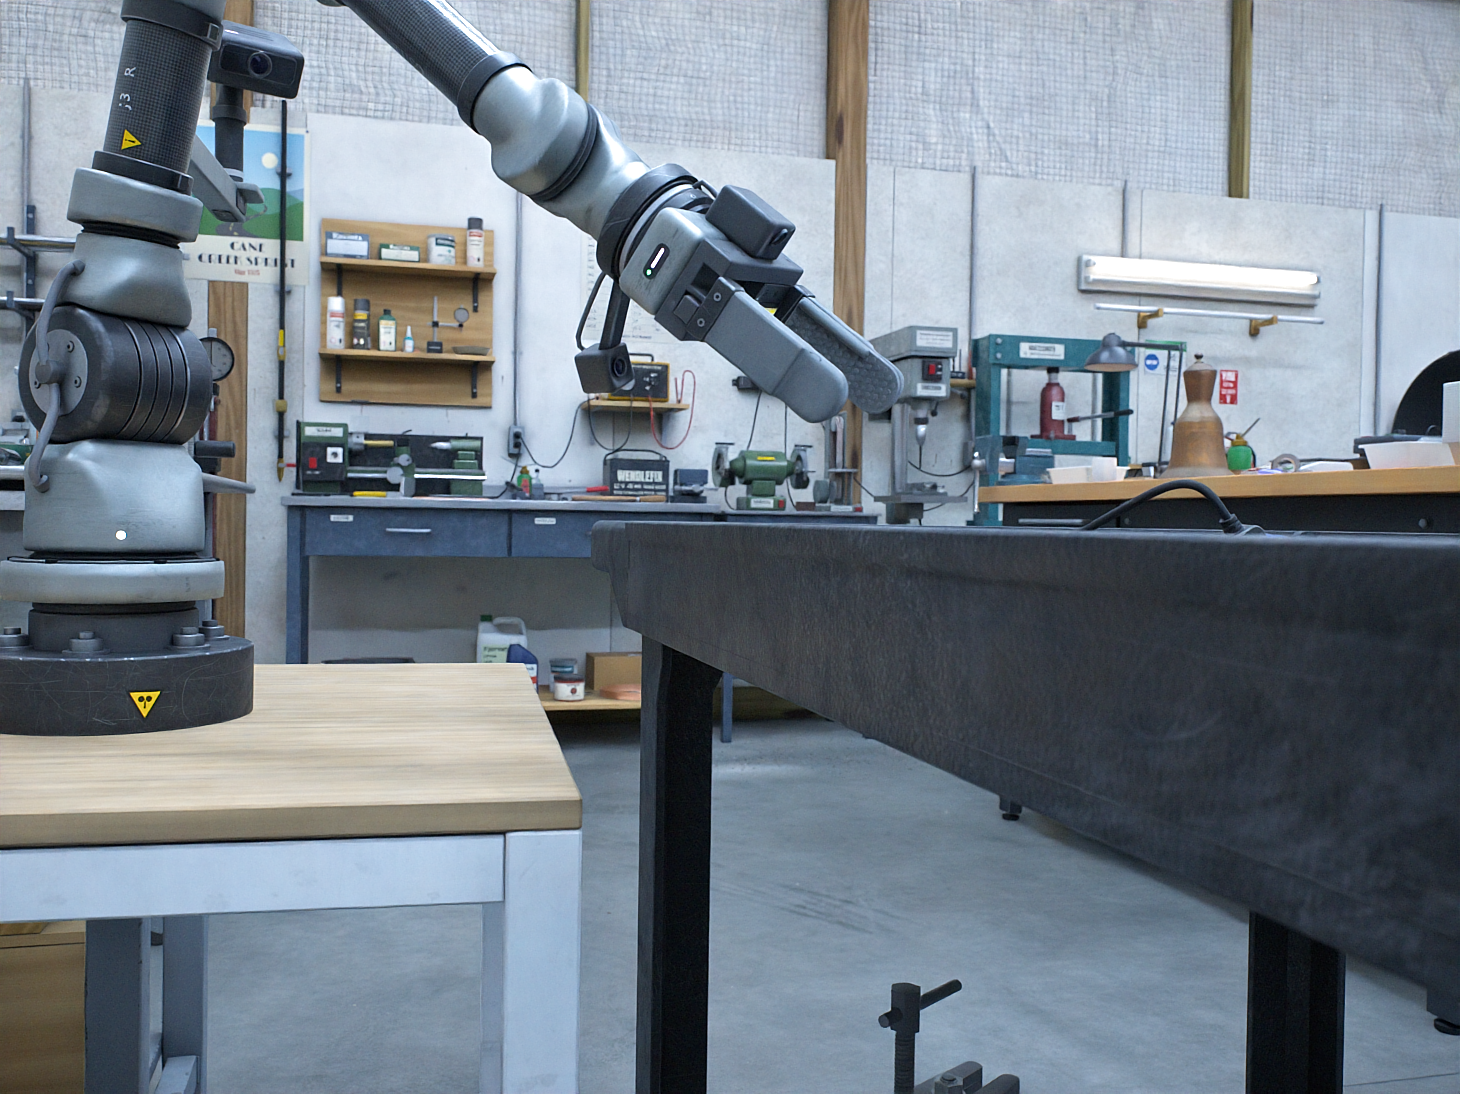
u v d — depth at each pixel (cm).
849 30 540.7
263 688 95.0
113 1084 119.6
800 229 536.8
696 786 100.7
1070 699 35.9
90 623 76.9
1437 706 23.5
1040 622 37.6
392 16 71.4
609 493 492.7
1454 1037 210.9
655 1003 95.2
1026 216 563.0
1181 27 594.2
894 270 547.8
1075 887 294.9
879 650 49.6
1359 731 25.3
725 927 262.0
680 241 62.2
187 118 79.4
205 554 163.0
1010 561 38.8
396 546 431.3
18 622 464.4
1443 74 630.5
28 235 451.2
